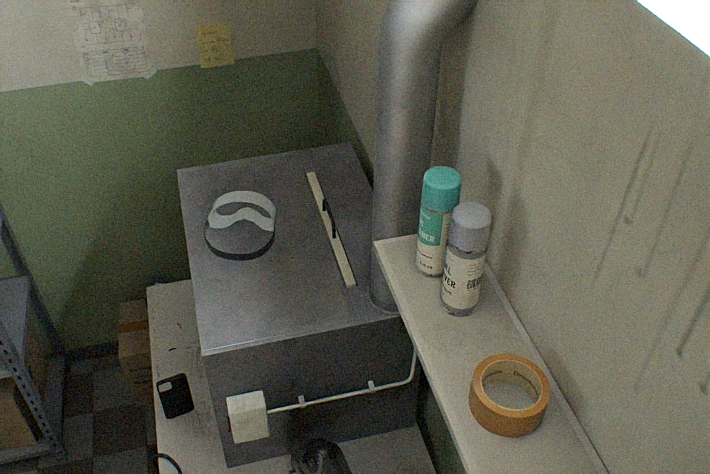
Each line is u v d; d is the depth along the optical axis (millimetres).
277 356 1456
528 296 1046
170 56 2211
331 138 2336
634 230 755
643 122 708
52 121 2264
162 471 1695
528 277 1034
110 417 2802
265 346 1426
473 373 960
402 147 1186
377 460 1701
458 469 1559
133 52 2171
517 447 929
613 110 755
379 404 1664
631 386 814
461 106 1174
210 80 2297
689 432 722
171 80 2265
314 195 1750
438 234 1093
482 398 930
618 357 831
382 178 1252
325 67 2229
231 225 1682
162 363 1931
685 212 670
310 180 1794
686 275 684
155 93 2283
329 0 2007
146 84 2255
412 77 1096
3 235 2481
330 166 1841
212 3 2130
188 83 2286
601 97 772
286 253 1607
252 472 1687
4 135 2258
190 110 2353
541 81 896
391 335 1498
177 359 1939
